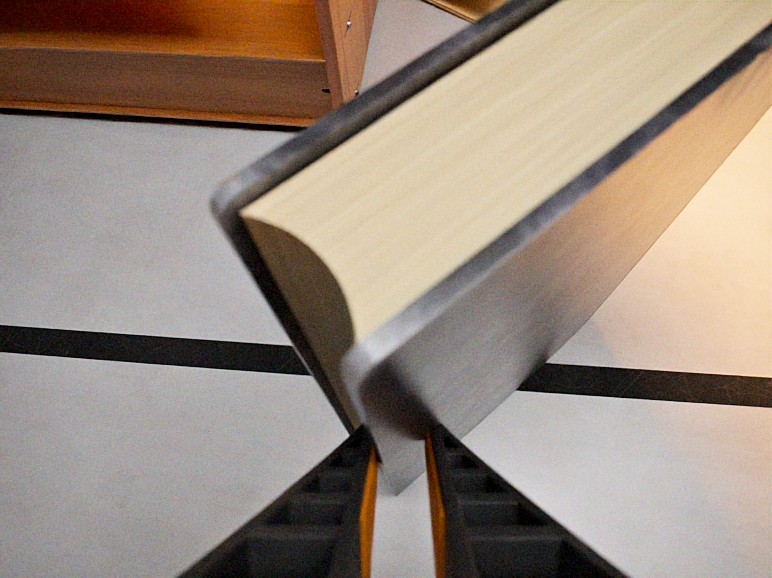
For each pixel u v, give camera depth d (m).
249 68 0.337
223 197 0.068
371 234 0.067
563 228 0.070
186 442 0.285
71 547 0.263
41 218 0.358
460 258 0.065
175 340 0.312
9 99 0.395
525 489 0.267
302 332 0.113
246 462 0.279
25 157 0.384
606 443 0.276
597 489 0.266
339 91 0.338
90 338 0.315
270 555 0.084
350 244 0.067
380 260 0.066
